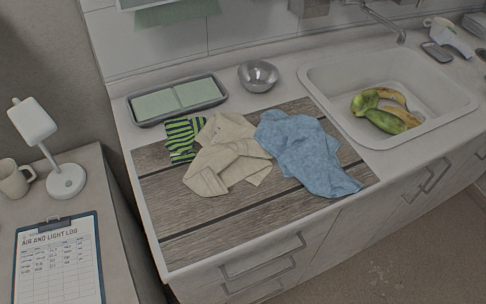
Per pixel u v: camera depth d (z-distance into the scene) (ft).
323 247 3.190
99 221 2.485
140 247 3.644
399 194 3.073
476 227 5.100
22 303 1.990
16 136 2.615
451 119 2.699
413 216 4.524
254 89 2.751
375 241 4.466
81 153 2.946
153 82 2.852
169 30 2.562
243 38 2.948
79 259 2.248
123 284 2.160
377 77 3.669
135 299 2.095
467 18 3.975
